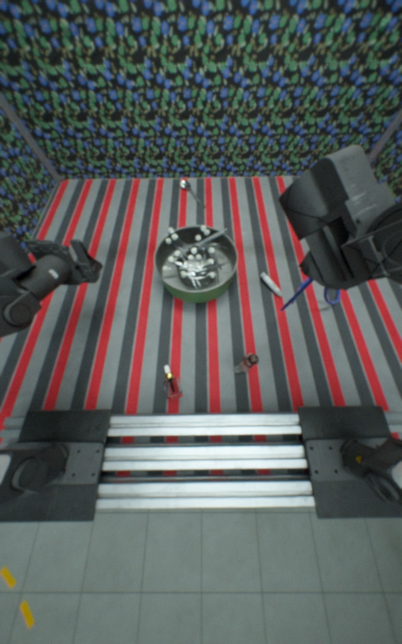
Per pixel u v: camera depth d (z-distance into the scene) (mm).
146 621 856
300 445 396
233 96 586
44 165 743
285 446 395
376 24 472
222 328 540
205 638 835
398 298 574
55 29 473
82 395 473
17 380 488
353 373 489
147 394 473
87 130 659
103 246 664
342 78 554
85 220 715
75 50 502
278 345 520
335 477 361
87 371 496
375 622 850
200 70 537
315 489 362
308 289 589
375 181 153
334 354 509
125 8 448
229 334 533
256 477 393
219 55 513
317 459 372
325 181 156
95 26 469
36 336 535
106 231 692
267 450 392
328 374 489
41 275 332
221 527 977
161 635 840
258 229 691
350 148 151
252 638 834
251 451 391
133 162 754
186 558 934
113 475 409
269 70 538
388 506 351
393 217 119
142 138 682
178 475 404
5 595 890
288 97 589
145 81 555
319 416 410
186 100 593
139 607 872
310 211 173
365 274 144
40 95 579
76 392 476
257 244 663
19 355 514
